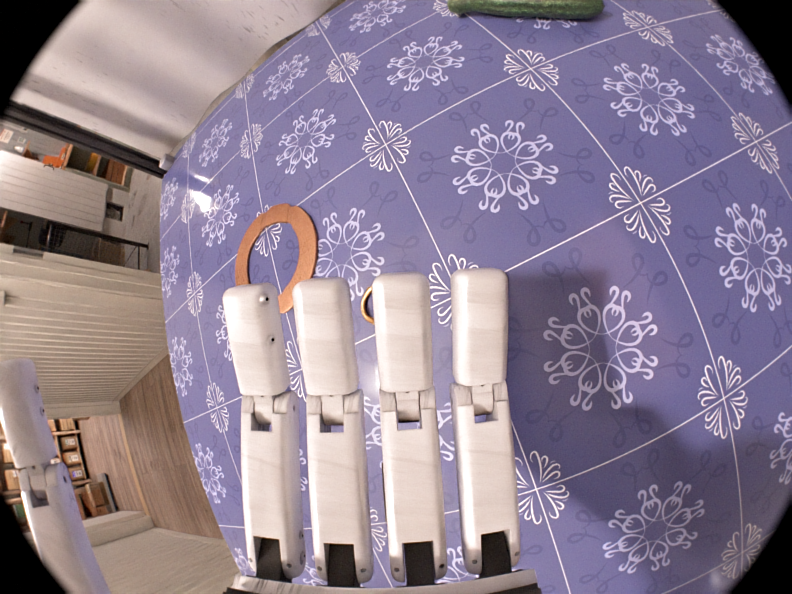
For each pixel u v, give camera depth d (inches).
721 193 4.69
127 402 78.08
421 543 2.62
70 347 40.81
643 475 5.02
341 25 10.43
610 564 4.85
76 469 108.09
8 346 27.88
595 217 6.13
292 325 9.24
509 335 6.73
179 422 61.28
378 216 8.40
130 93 10.17
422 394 3.15
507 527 2.51
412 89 8.45
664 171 5.40
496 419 3.02
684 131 5.11
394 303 2.84
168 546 50.36
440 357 7.32
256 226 10.28
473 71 7.67
